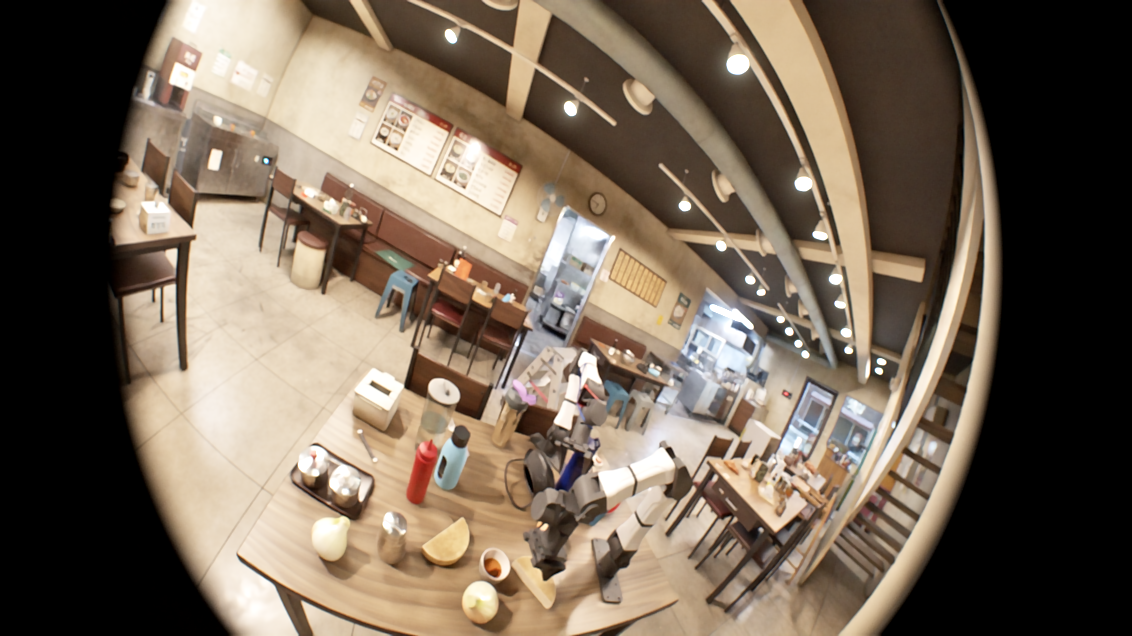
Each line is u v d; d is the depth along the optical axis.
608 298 3.911
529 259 3.481
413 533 0.386
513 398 0.805
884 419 1.147
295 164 2.308
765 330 5.593
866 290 1.150
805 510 1.243
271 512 0.198
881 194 0.736
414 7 1.645
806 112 0.698
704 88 1.268
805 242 1.736
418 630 0.210
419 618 0.231
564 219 8.199
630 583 0.470
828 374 3.690
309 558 0.194
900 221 0.690
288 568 0.150
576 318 3.866
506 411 0.809
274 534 0.173
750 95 1.070
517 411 0.803
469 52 2.155
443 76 2.780
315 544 0.204
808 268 2.046
